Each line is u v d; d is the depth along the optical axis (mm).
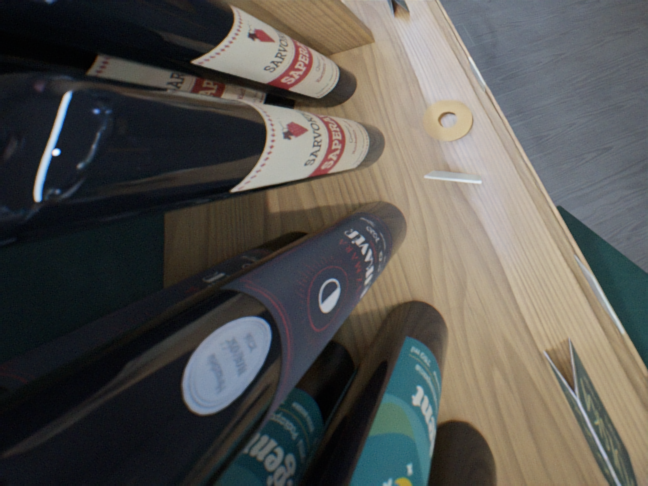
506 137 315
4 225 59
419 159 267
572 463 180
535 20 1252
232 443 71
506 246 235
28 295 165
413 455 118
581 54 1170
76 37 103
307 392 165
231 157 104
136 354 69
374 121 285
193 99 101
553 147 995
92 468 51
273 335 91
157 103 86
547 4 1294
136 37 115
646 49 1180
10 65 115
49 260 178
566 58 1162
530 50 1180
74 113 67
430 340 181
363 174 261
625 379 198
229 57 153
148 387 63
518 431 186
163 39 122
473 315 214
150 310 126
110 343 73
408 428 125
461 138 276
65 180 64
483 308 216
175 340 74
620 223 885
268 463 130
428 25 340
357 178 260
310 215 246
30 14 90
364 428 119
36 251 175
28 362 95
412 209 248
